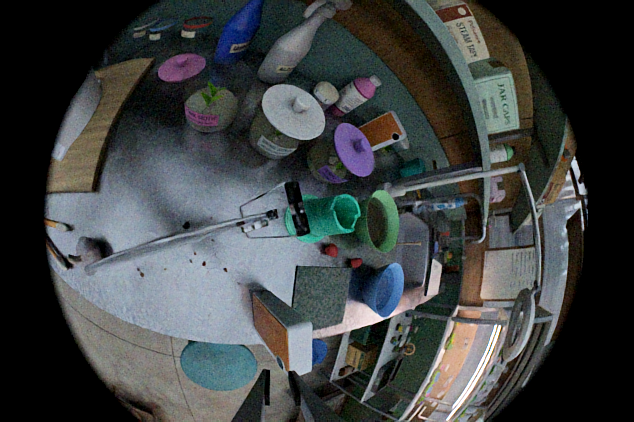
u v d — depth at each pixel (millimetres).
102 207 96
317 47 252
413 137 486
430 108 390
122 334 342
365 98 313
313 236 289
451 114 370
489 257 806
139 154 139
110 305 80
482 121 161
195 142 198
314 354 870
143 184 147
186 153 190
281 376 1017
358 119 452
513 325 141
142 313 120
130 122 118
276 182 279
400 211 436
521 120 179
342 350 1203
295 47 191
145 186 150
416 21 82
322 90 292
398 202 533
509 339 122
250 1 82
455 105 328
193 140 196
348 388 1185
